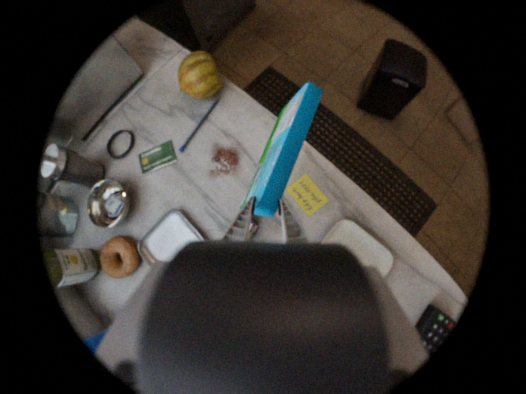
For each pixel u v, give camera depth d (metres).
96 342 0.253
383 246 0.341
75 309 0.342
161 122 0.429
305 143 0.397
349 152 1.322
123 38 0.488
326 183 0.383
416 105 1.333
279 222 0.379
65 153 0.320
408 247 0.354
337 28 1.476
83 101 0.368
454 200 1.219
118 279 0.387
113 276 0.367
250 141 0.406
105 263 0.365
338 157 1.322
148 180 0.412
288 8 1.544
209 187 0.399
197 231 0.373
